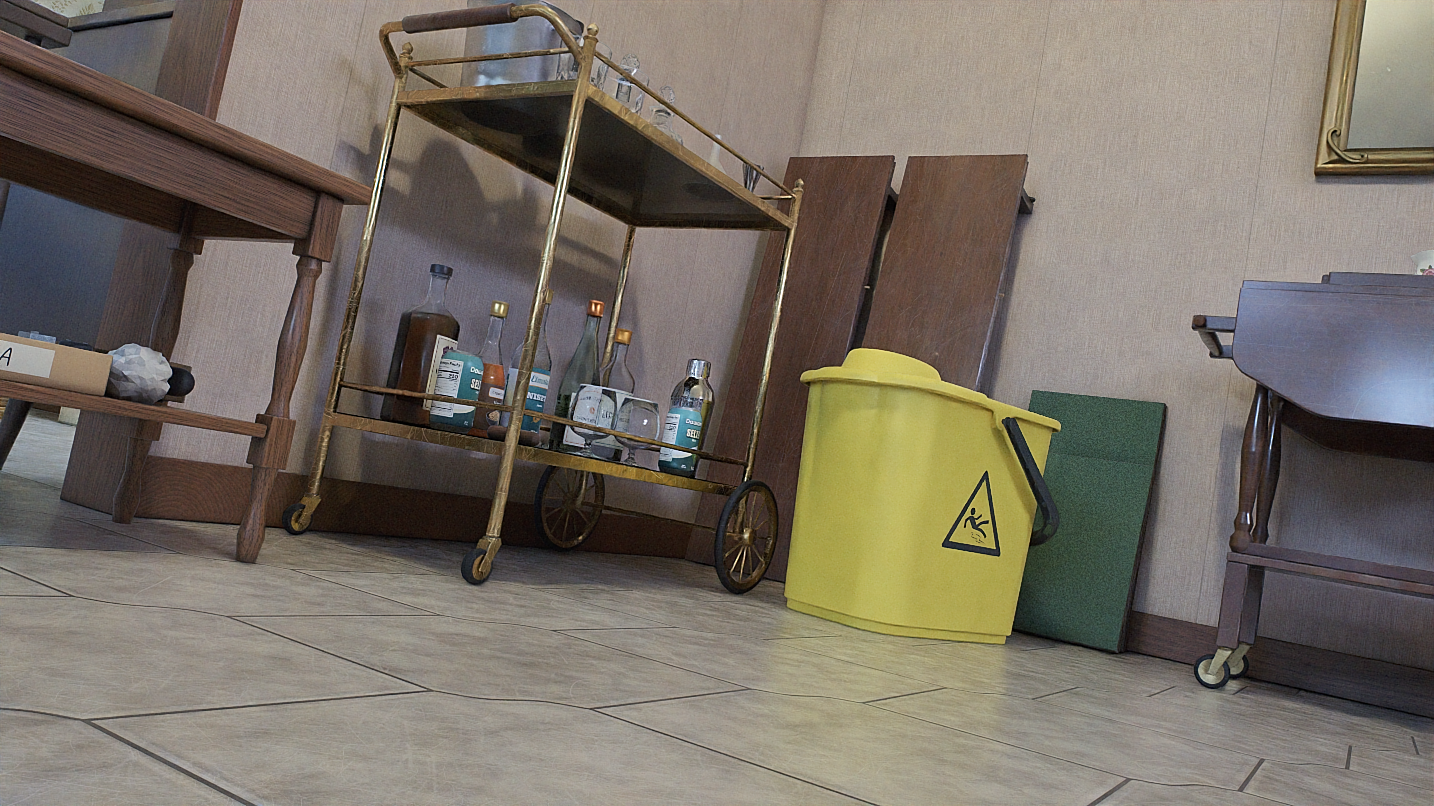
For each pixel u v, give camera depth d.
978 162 2.610
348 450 1.823
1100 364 2.492
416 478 1.957
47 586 0.918
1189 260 2.429
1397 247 2.220
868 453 1.813
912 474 1.781
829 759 0.803
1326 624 2.173
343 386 1.686
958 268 2.543
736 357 2.851
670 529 2.652
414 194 1.884
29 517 1.321
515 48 1.697
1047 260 2.599
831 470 1.861
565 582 1.684
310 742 0.611
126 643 0.767
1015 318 2.616
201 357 1.582
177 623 0.864
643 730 0.788
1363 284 1.821
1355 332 1.775
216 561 1.238
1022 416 1.914
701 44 2.565
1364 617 2.142
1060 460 2.425
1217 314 2.379
